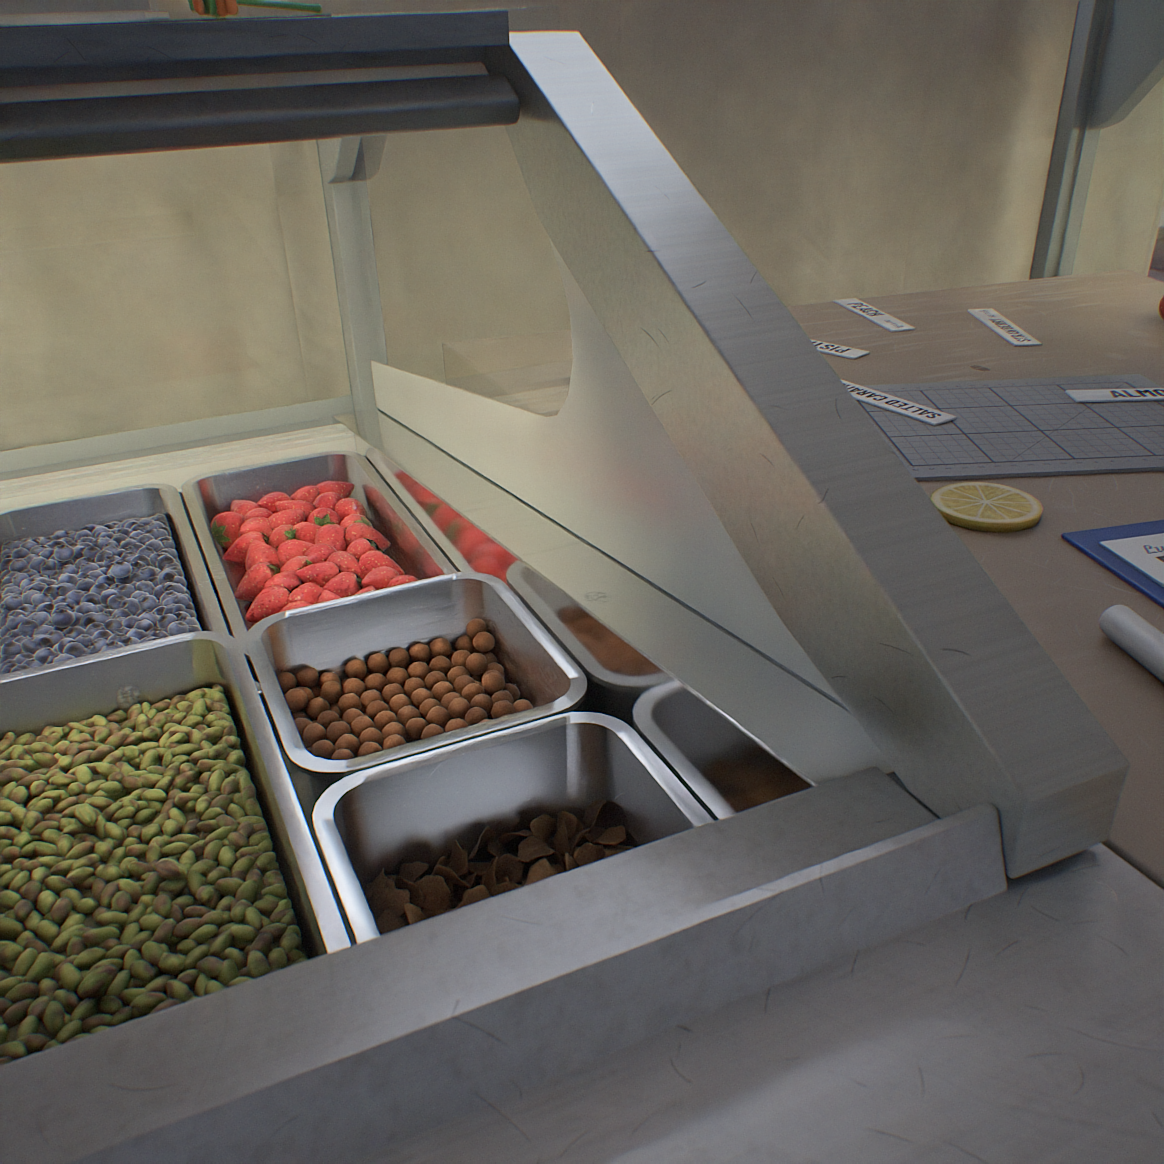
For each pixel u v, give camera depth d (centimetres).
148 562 87.5
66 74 50.7
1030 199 140.2
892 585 37.4
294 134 50.8
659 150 51.3
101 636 76.7
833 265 135.1
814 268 134.0
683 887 34.8
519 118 55.9
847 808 37.9
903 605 37.0
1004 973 31.9
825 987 31.6
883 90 127.4
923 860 33.4
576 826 56.5
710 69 119.0
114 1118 28.1
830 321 95.8
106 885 50.2
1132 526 57.1
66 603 80.8
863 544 38.3
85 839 53.3
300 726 63.7
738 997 31.3
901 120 129.6
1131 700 43.8
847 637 39.8
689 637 53.2
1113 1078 28.7
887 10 123.1
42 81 50.4
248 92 50.4
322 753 61.0
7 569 87.9
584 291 53.6
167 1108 25.8
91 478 97.4
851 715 44.7
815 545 40.3
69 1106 28.5
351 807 51.8
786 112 124.0
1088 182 123.1
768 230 130.3
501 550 68.8
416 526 86.7
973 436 69.4
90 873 51.0
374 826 53.2
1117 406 73.5
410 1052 27.6
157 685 64.6
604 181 49.1
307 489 98.0
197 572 80.7
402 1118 27.7
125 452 107.3
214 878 50.3
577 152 50.7
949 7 123.5
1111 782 34.6
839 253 135.0
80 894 50.1
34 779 57.3
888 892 33.0
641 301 48.4
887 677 38.1
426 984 31.7
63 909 48.8
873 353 86.9
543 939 33.0
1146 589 51.2
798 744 42.9
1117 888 34.7
